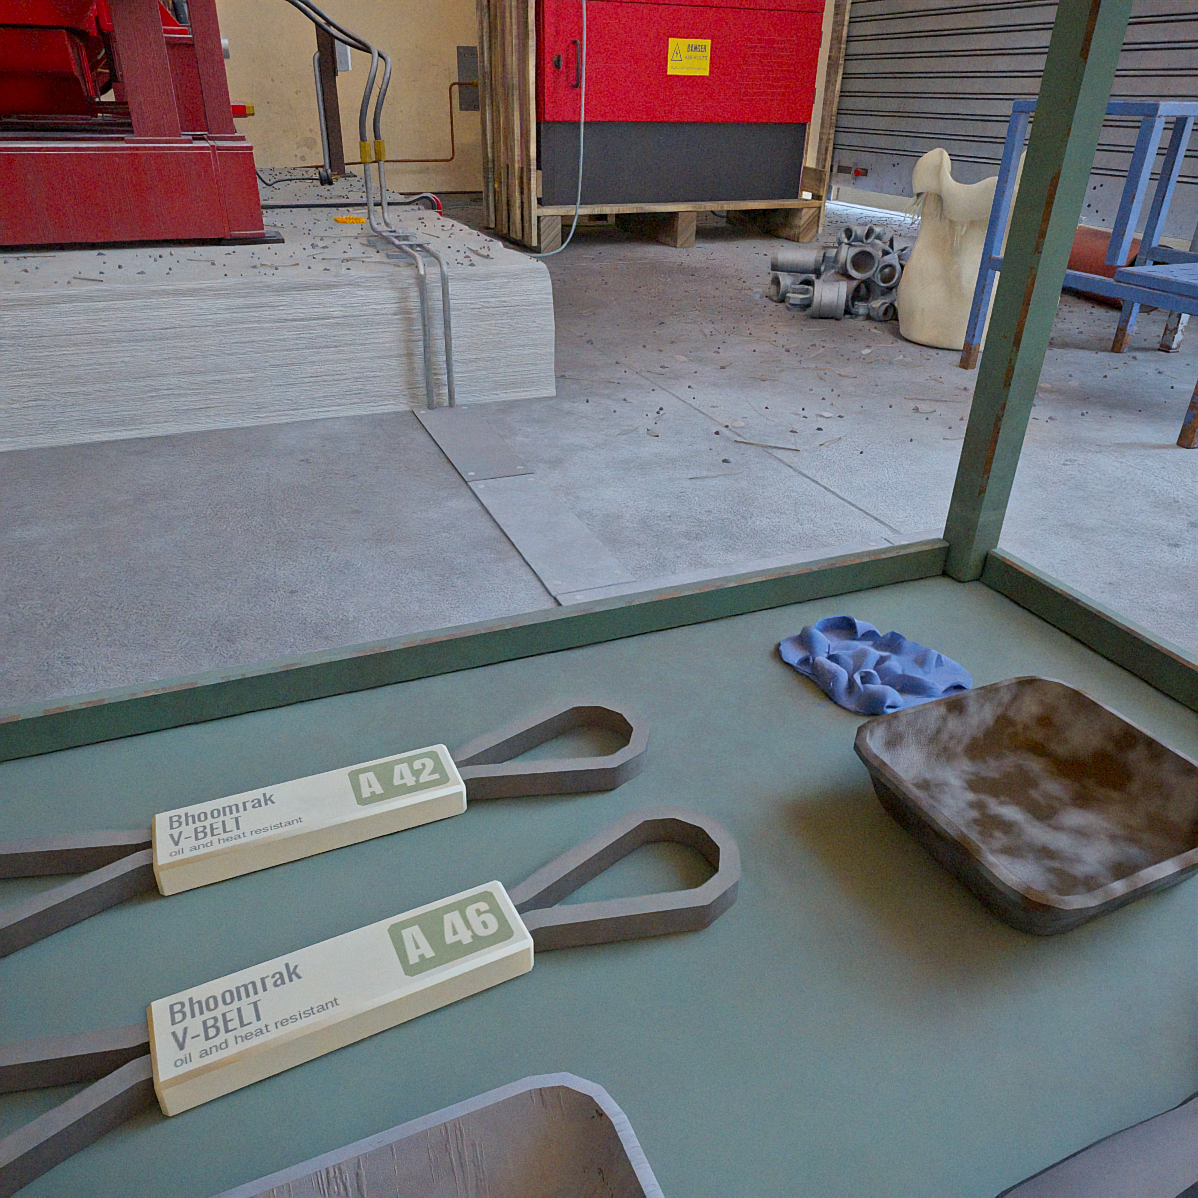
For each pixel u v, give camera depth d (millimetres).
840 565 603
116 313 1334
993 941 365
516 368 1600
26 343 1309
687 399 1643
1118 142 3215
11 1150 273
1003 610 601
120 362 1364
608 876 392
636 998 340
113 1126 292
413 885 386
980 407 588
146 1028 309
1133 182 1457
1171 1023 334
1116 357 1960
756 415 1568
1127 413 1611
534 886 367
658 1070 315
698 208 3189
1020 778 447
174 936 361
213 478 1279
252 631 923
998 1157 291
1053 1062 320
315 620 944
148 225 1581
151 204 1569
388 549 1091
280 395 1473
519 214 3123
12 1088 302
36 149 1477
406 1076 311
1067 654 555
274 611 959
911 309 2005
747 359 1896
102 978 344
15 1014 330
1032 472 1349
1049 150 510
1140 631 531
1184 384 1781
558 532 1131
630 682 521
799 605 603
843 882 391
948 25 3820
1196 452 1438
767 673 531
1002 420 577
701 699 508
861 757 416
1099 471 1357
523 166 3113
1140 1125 279
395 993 321
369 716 489
